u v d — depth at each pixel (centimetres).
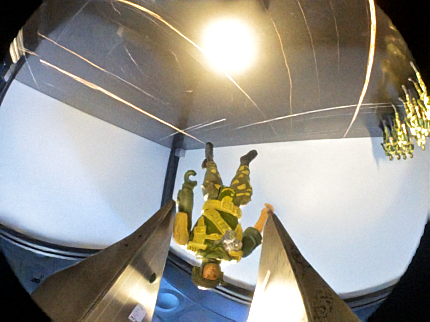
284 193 33.9
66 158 27.6
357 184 20.0
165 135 48.8
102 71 16.6
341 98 14.3
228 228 5.2
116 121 39.9
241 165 9.7
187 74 19.1
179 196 6.3
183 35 11.9
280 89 18.5
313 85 15.0
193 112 30.9
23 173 11.1
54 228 18.6
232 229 5.4
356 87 10.2
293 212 30.5
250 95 22.0
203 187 7.0
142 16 8.2
